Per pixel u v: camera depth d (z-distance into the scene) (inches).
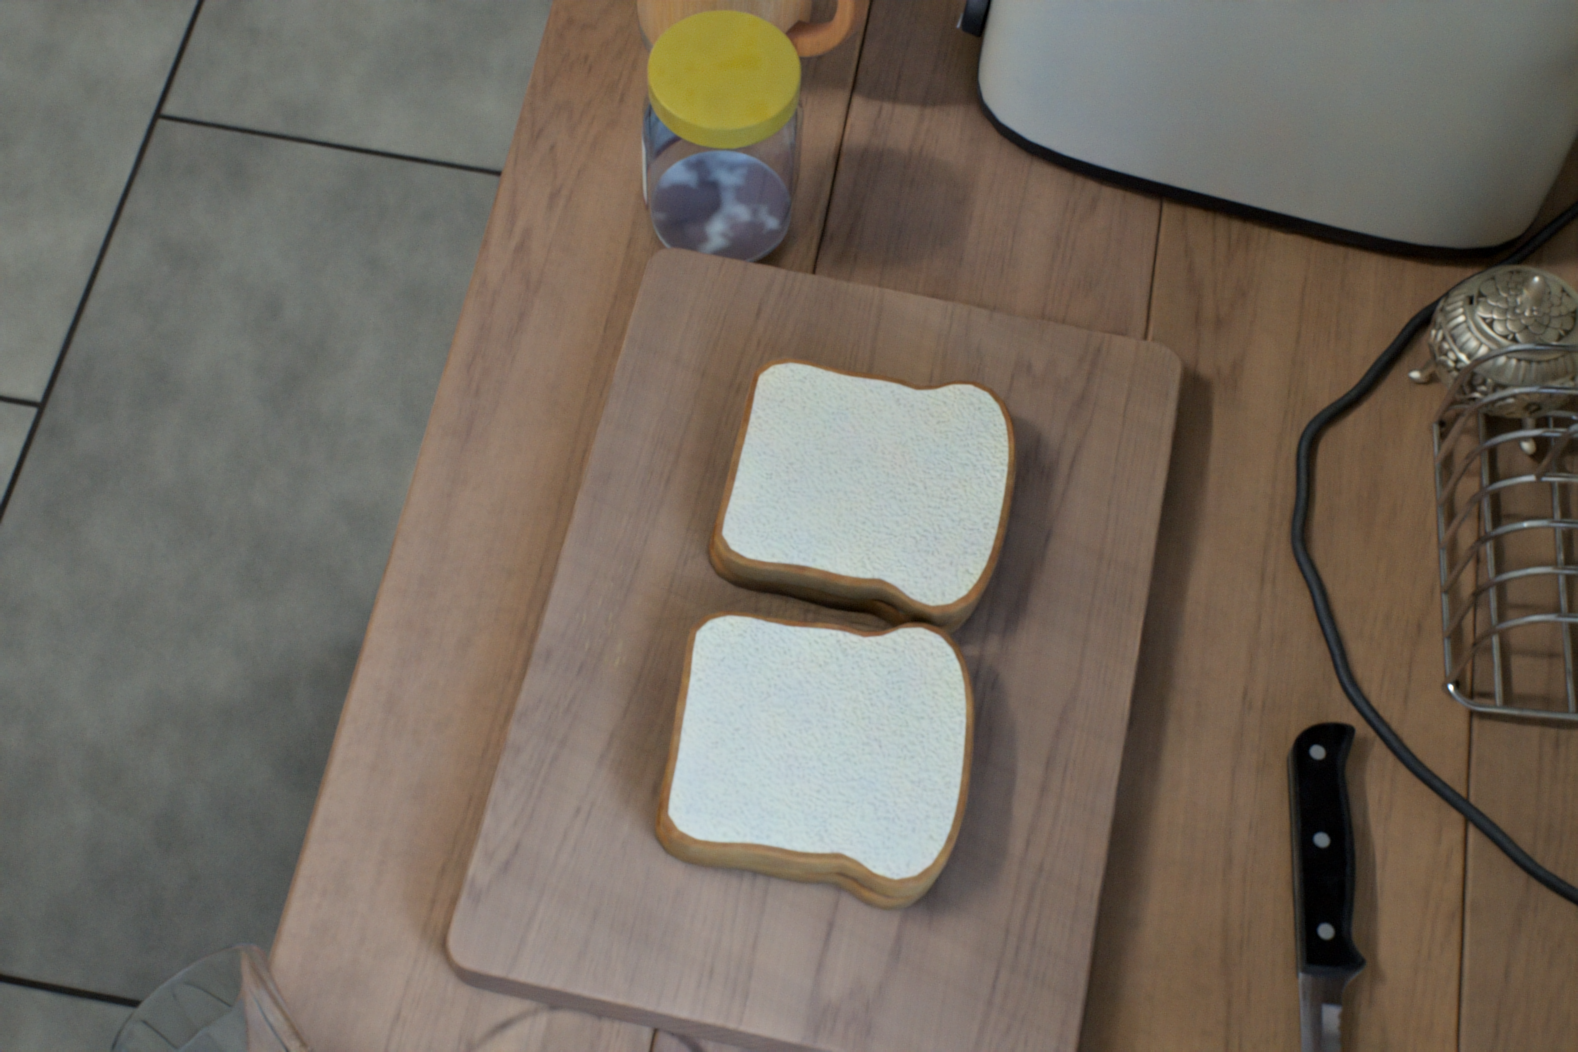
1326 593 38.65
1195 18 38.07
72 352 82.08
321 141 87.00
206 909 72.54
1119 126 40.83
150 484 79.66
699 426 38.68
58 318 82.73
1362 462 39.88
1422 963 35.65
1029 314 41.11
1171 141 40.75
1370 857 36.45
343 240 84.75
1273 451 39.93
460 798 36.40
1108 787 35.84
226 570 78.19
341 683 76.35
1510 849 36.36
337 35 89.28
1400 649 38.20
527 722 36.03
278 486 79.79
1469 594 36.71
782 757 34.79
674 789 34.49
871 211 42.06
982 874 35.10
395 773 36.56
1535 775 37.21
